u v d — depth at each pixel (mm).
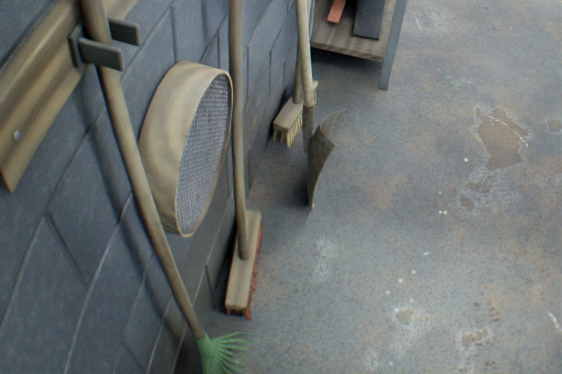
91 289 653
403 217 1811
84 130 621
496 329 1540
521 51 2604
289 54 2030
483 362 1445
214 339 1111
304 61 1466
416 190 1906
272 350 1362
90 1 507
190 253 1169
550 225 1880
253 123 1616
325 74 2257
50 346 489
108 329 701
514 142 2160
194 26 978
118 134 615
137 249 839
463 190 1941
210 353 1034
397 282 1619
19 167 434
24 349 420
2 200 427
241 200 1307
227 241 1542
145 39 786
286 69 2032
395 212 1820
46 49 473
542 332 1548
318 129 1607
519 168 2062
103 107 676
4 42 425
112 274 731
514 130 2210
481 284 1659
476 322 1551
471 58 2501
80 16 534
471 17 2735
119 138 619
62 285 557
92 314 646
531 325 1564
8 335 391
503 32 2690
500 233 1824
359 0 2270
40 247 507
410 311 1548
